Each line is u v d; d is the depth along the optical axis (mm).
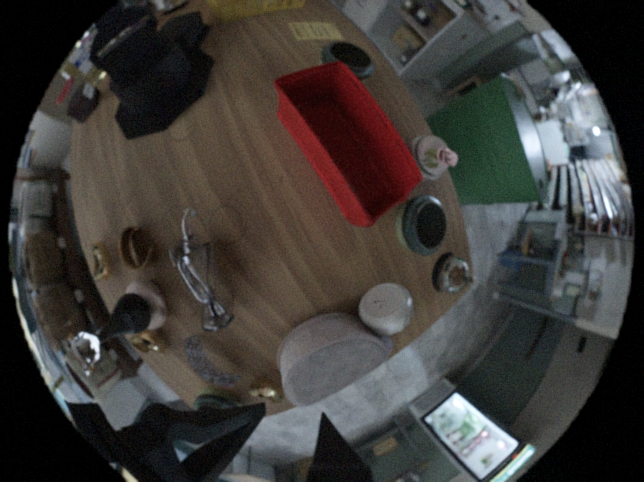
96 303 551
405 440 1266
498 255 1600
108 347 510
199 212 212
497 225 1581
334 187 227
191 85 176
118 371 492
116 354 529
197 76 176
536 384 694
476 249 1469
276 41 206
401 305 208
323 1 208
